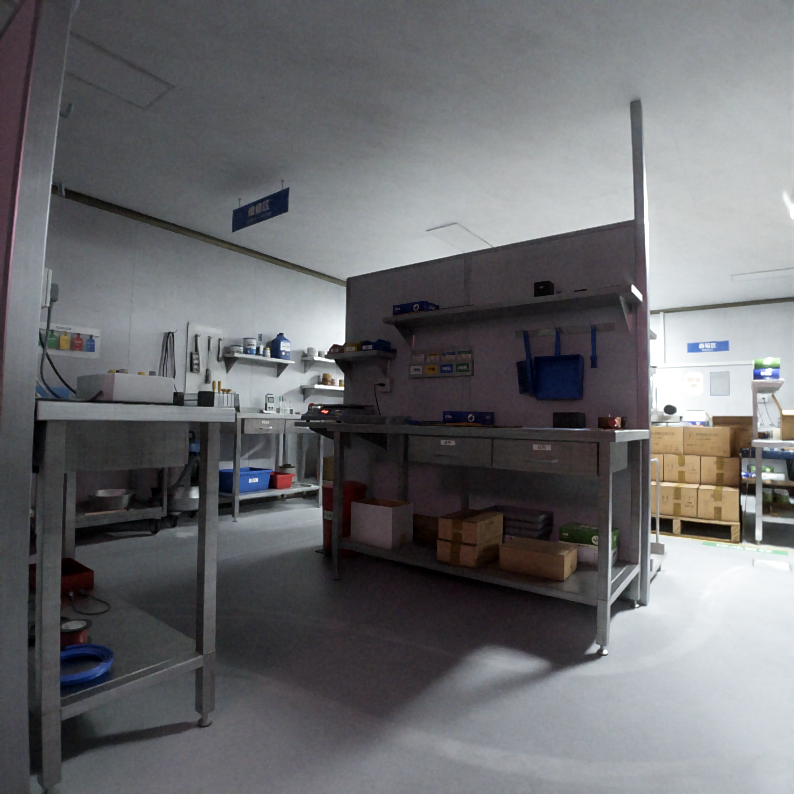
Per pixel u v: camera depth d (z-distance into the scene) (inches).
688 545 128.56
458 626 76.78
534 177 123.20
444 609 83.79
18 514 36.12
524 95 91.24
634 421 88.69
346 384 132.14
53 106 38.13
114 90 89.93
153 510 128.40
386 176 124.82
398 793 40.95
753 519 163.49
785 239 156.12
